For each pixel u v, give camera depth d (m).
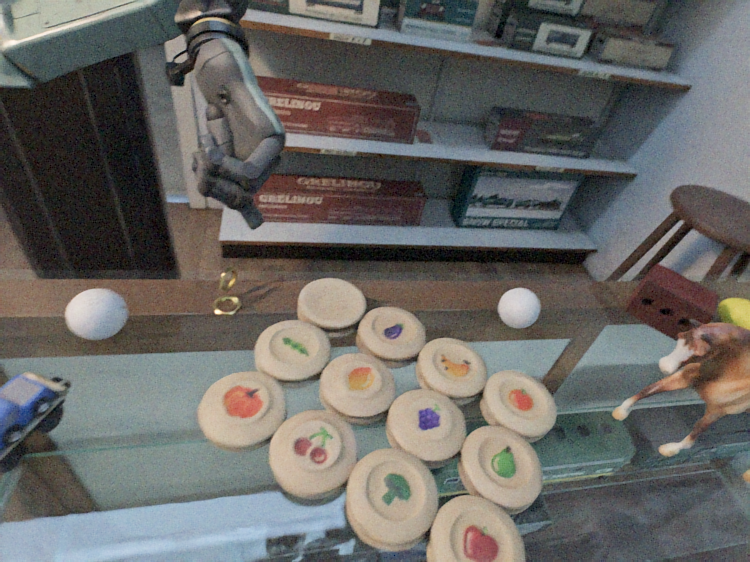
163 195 0.891
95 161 0.750
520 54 1.581
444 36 1.531
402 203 1.959
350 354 0.398
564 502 0.941
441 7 1.466
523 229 2.219
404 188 1.984
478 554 0.291
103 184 0.781
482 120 2.028
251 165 0.439
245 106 0.458
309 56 1.704
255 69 1.700
